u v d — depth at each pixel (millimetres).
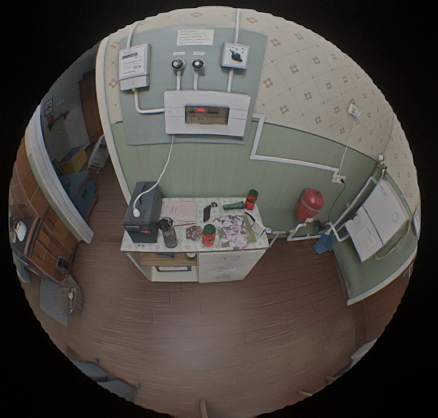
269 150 950
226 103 640
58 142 1934
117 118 677
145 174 1005
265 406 553
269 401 618
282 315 1324
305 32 266
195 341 1132
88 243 1599
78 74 1522
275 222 1595
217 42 426
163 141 822
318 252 1796
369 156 947
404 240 643
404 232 656
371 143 834
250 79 588
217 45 440
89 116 2578
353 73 397
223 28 354
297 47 406
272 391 734
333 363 810
